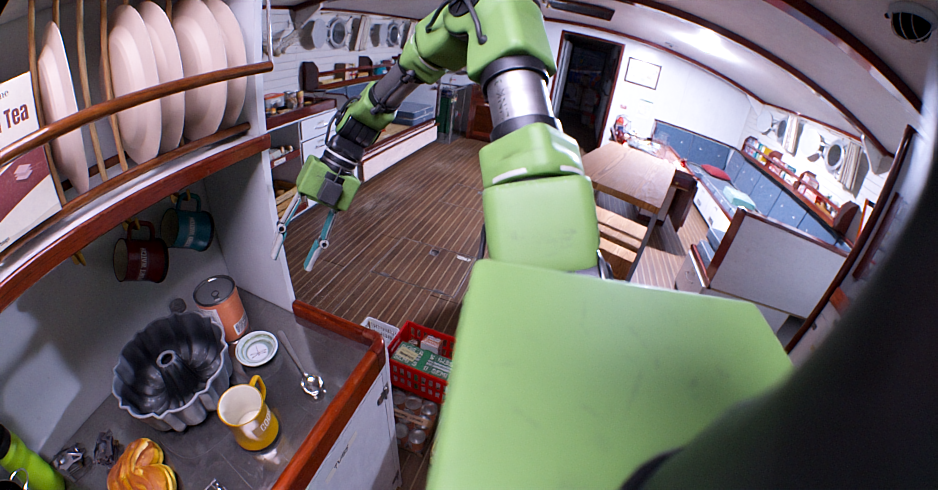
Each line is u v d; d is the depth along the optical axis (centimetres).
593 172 161.8
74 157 22.5
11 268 16.0
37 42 16.9
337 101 286.9
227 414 45.9
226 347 52.4
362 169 332.8
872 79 83.2
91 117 19.9
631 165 186.7
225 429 48.5
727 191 359.4
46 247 19.7
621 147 221.8
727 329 16.0
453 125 519.6
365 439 71.6
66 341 34.3
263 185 57.2
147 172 37.2
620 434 10.7
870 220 93.8
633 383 12.7
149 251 47.1
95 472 30.9
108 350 44.3
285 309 75.8
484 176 30.8
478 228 300.9
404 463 130.9
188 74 37.3
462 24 32.2
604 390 12.3
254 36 41.9
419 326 172.6
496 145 29.8
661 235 343.9
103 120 35.2
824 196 214.1
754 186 361.9
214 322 56.3
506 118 30.0
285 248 241.5
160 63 29.6
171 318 55.1
